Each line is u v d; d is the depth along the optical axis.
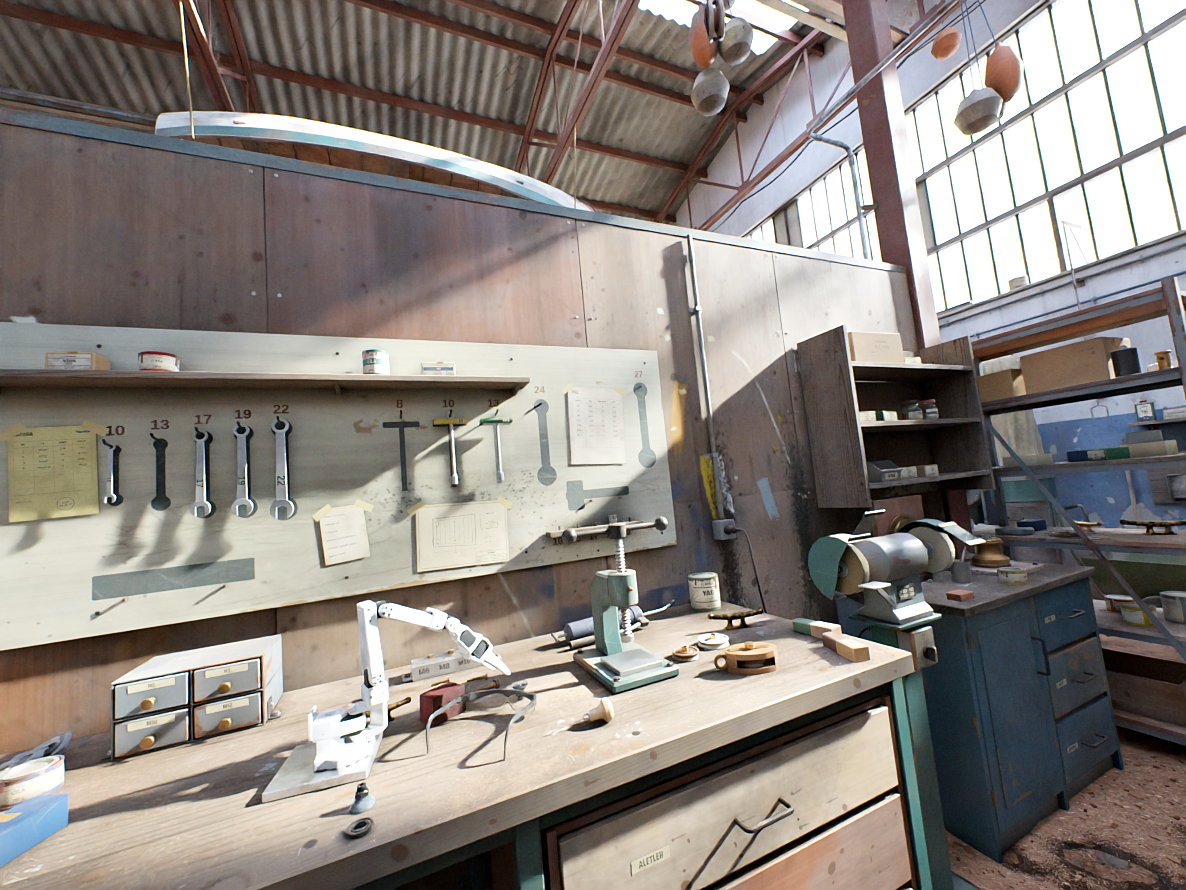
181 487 1.165
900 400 2.380
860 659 1.048
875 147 2.658
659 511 1.708
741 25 2.857
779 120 6.793
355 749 0.805
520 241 1.639
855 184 2.673
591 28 5.822
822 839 0.942
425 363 1.368
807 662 1.070
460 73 6.162
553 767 0.750
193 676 0.974
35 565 1.045
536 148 7.399
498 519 1.467
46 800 0.707
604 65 4.633
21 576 1.034
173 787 0.796
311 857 0.601
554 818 0.743
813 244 6.417
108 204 1.192
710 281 1.967
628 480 1.672
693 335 1.896
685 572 1.747
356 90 6.030
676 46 6.083
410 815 0.666
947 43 3.286
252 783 0.786
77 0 4.861
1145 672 2.174
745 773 0.889
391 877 0.646
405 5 5.378
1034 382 2.274
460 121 6.748
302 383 1.249
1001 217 4.476
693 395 1.860
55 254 1.139
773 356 2.061
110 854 0.645
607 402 1.673
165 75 5.625
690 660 1.140
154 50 5.375
